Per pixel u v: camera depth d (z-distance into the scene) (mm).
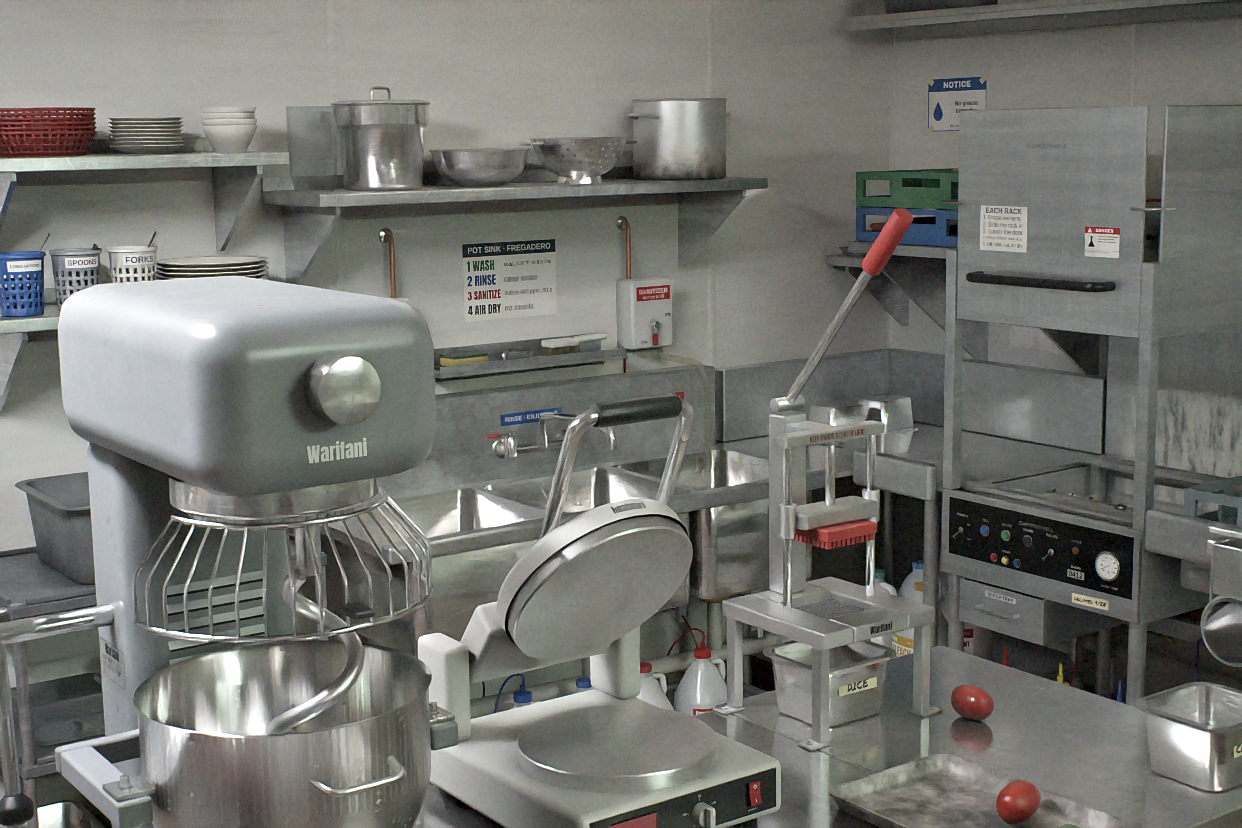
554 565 2152
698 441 5016
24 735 3529
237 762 1729
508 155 4280
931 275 5035
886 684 2830
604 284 4861
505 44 4575
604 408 2116
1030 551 4210
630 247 4853
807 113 5232
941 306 5075
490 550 4069
